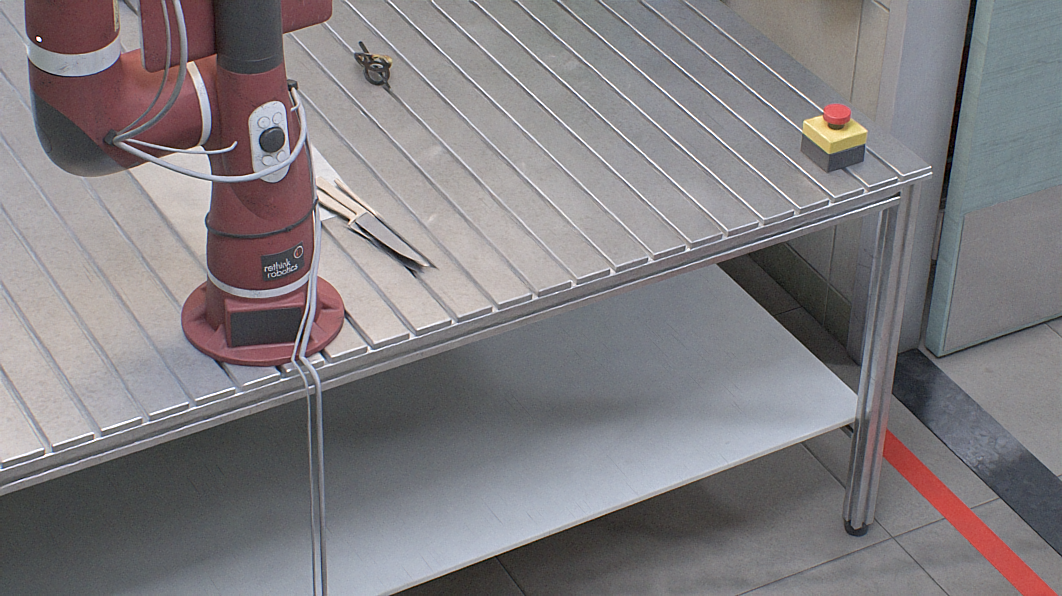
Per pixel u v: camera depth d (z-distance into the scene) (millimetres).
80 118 2755
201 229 3210
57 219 3219
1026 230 4155
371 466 3566
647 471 3583
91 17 2677
